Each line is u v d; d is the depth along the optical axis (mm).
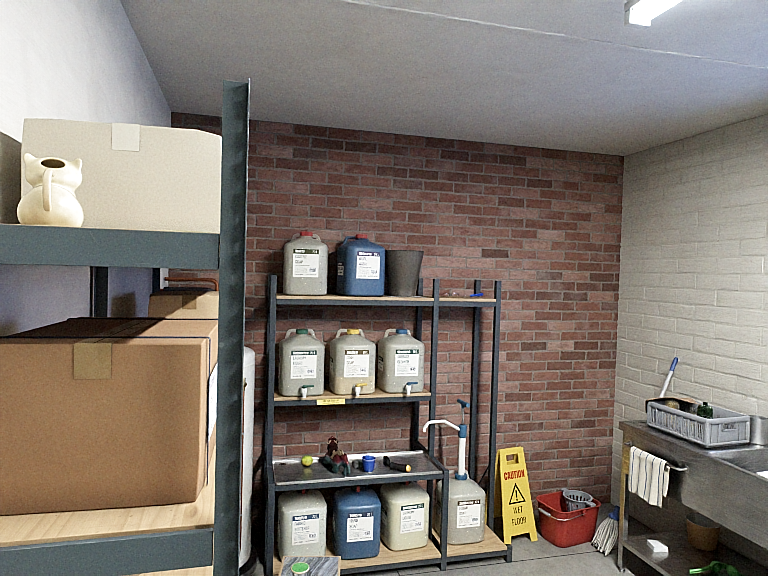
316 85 2679
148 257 674
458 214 3696
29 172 796
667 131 3330
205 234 690
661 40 2068
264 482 3368
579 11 1861
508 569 3124
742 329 3038
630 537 3147
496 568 3131
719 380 3177
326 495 3518
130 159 993
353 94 2799
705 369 3279
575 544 3419
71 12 1367
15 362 723
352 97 2848
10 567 645
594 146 3760
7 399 721
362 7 1860
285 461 3187
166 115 3017
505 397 3830
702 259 3313
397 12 1888
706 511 2538
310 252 3108
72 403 738
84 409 742
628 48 2130
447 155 3657
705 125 3179
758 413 2937
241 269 701
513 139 3630
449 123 3288
